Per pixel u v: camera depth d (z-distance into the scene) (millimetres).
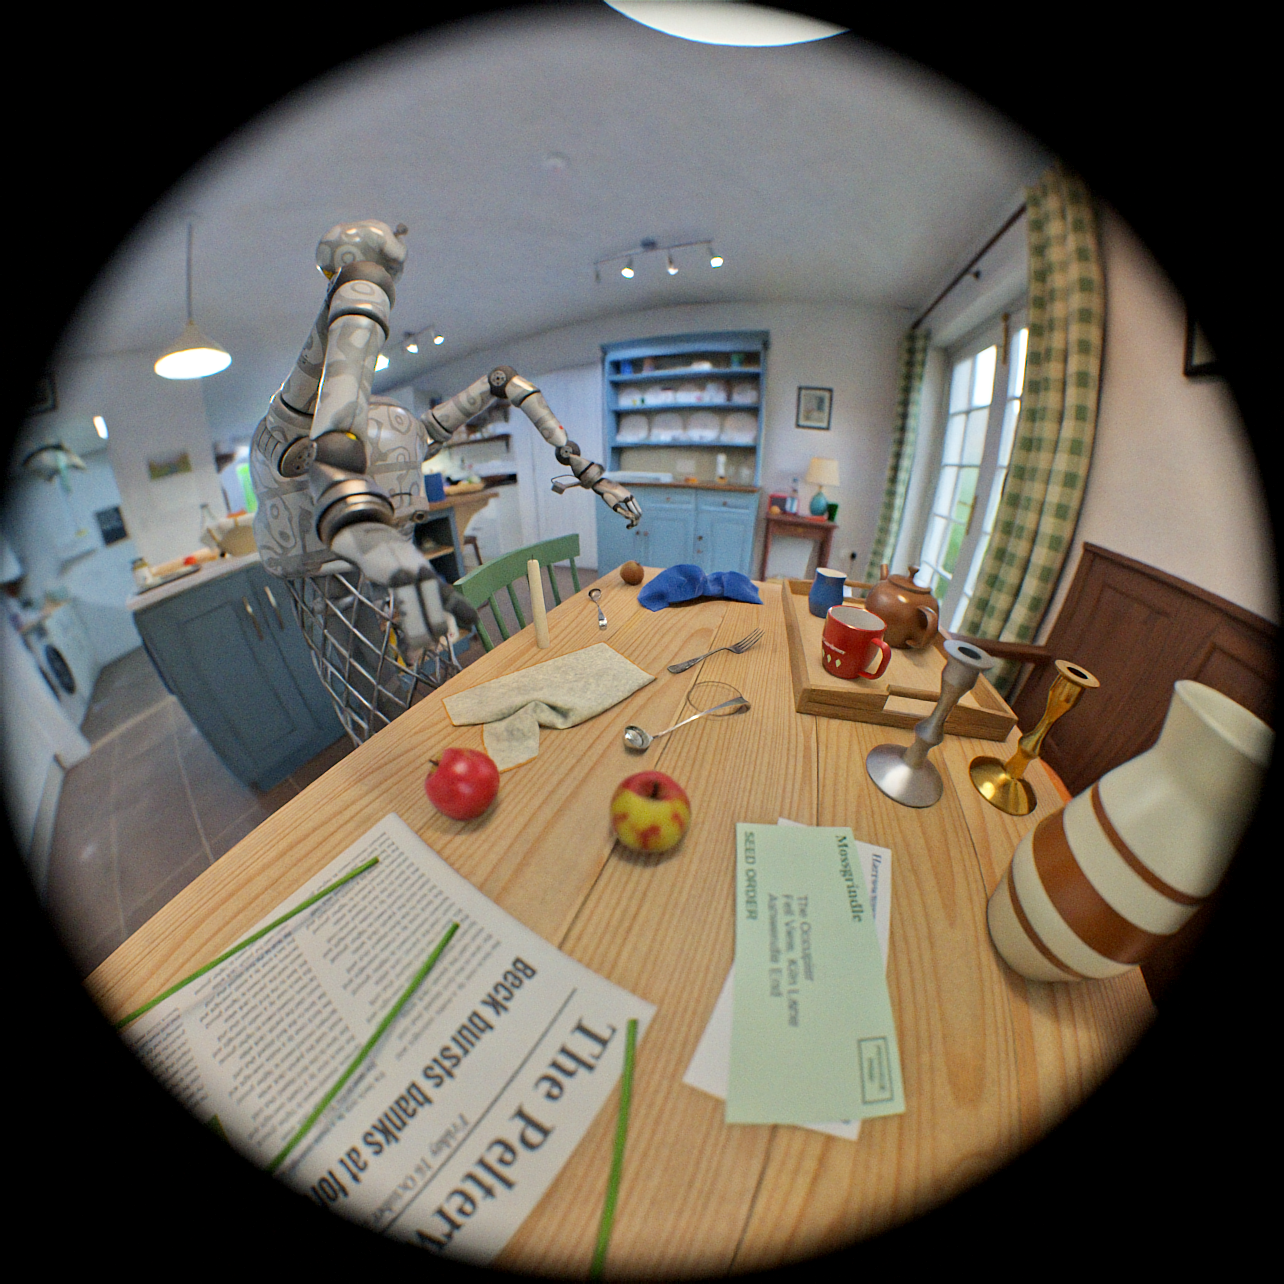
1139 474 327
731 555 2492
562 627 643
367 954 162
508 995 157
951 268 936
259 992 111
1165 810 62
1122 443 358
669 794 252
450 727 398
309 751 1178
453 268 1339
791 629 559
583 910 220
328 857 227
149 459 1002
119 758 872
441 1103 92
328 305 206
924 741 275
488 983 163
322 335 222
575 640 598
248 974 118
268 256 692
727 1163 73
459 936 188
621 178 805
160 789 826
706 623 653
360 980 145
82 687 1125
